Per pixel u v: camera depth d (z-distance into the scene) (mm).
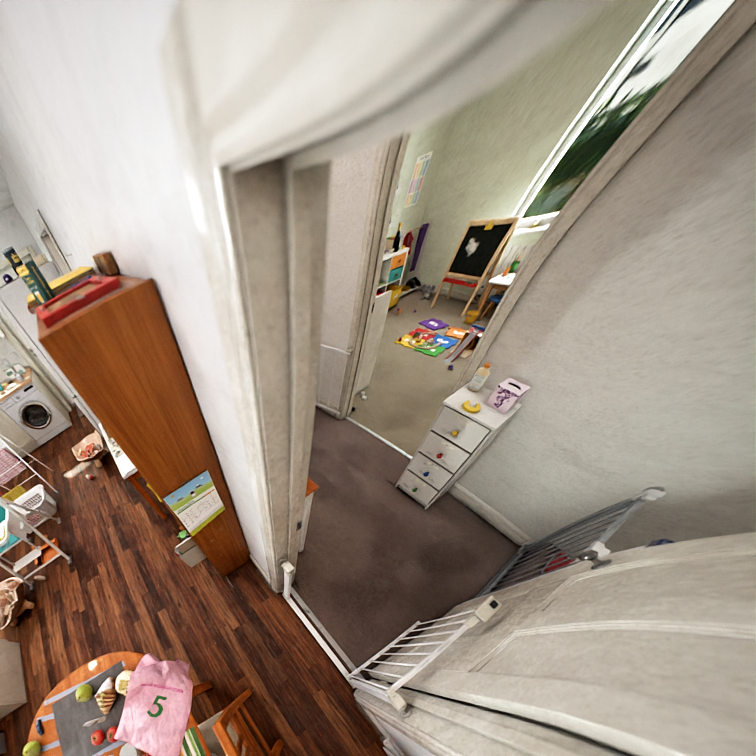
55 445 3628
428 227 2946
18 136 653
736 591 392
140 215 359
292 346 365
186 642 1774
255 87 128
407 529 1788
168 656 1752
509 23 105
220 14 125
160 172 257
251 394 415
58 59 293
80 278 674
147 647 1819
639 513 932
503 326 1009
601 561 633
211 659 1678
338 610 1640
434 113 123
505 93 2144
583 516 1106
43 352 2304
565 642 493
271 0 108
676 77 607
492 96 2186
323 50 104
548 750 339
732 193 614
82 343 490
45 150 525
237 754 655
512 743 390
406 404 2397
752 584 394
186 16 143
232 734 1074
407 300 3499
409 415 2317
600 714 313
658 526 911
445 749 525
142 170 280
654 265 682
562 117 2025
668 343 717
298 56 110
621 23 1853
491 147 2278
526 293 880
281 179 208
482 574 1501
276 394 430
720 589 405
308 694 1442
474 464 1547
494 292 2799
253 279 273
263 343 345
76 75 278
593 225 711
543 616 632
